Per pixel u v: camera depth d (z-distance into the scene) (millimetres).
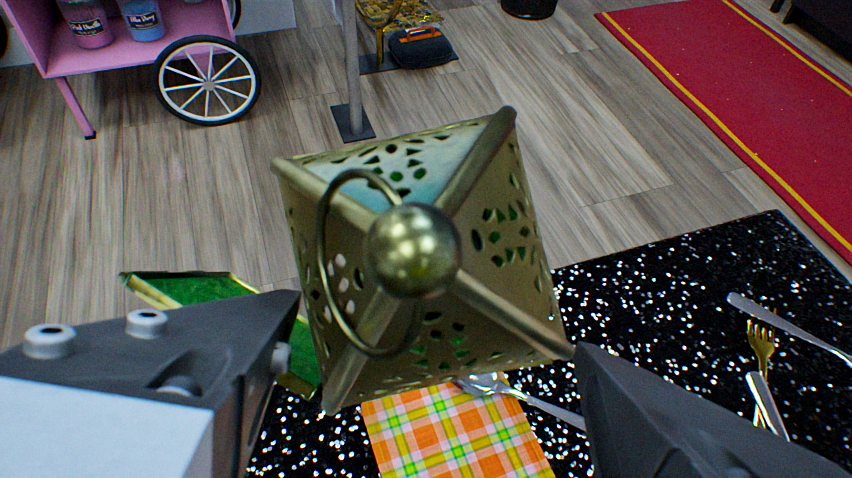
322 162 116
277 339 112
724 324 564
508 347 111
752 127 1981
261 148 1810
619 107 2036
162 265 1496
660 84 2141
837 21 2242
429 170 103
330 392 113
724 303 581
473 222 97
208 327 101
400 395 498
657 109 2038
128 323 91
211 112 1917
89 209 1612
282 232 1588
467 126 119
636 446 103
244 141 1829
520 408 495
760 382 513
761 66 2242
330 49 2198
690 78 2160
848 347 553
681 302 579
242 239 1565
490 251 100
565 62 2210
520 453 470
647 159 1858
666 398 113
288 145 1825
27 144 1775
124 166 1730
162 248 1533
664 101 2071
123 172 1714
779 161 1866
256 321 109
